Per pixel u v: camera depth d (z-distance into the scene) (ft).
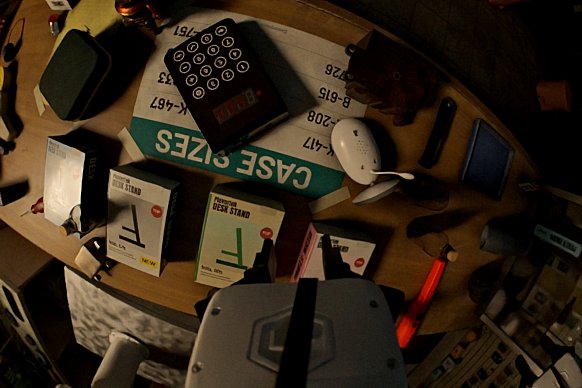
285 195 0.982
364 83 0.730
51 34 0.502
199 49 0.694
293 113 0.891
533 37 3.836
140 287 1.003
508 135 1.097
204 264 0.875
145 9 0.520
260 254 0.568
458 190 1.127
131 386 1.072
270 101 0.762
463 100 0.981
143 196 0.762
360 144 0.835
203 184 0.916
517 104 4.406
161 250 0.832
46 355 1.306
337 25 0.806
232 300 0.370
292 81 0.854
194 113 0.741
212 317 0.335
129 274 0.974
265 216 0.856
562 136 5.267
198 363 0.252
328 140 0.943
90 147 0.748
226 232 0.851
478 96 4.154
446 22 3.547
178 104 0.809
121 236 0.787
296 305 0.340
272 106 0.766
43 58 0.560
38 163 0.718
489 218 1.249
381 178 1.028
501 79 4.116
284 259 1.068
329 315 0.323
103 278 0.956
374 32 0.678
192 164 0.885
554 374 0.355
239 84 0.739
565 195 0.955
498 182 1.167
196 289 1.049
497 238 1.077
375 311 0.321
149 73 0.747
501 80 4.124
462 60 3.852
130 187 0.744
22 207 0.742
